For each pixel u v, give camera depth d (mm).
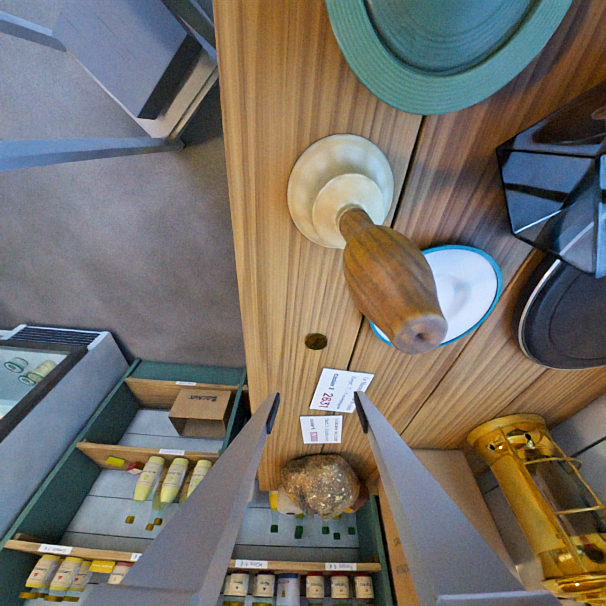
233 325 1454
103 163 925
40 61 733
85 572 939
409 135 155
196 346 1576
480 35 83
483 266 197
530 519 303
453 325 240
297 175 163
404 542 63
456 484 407
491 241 198
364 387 326
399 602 404
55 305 1379
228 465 85
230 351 1600
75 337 1397
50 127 848
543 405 358
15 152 355
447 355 287
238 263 215
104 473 1347
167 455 1199
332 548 1183
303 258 212
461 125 150
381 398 347
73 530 1132
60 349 1260
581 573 239
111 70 580
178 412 1400
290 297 238
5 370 1333
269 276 223
